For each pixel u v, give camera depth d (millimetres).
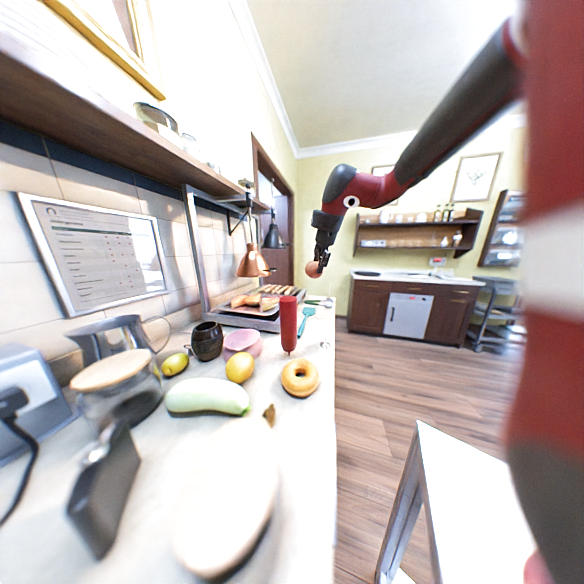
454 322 1702
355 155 1935
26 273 315
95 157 392
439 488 256
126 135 319
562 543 52
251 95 1029
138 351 311
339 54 1040
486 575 187
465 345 1846
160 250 541
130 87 451
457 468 280
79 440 255
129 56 429
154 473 219
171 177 505
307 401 326
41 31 230
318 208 2198
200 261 599
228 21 794
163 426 277
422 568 543
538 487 58
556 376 51
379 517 646
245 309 686
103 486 162
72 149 358
